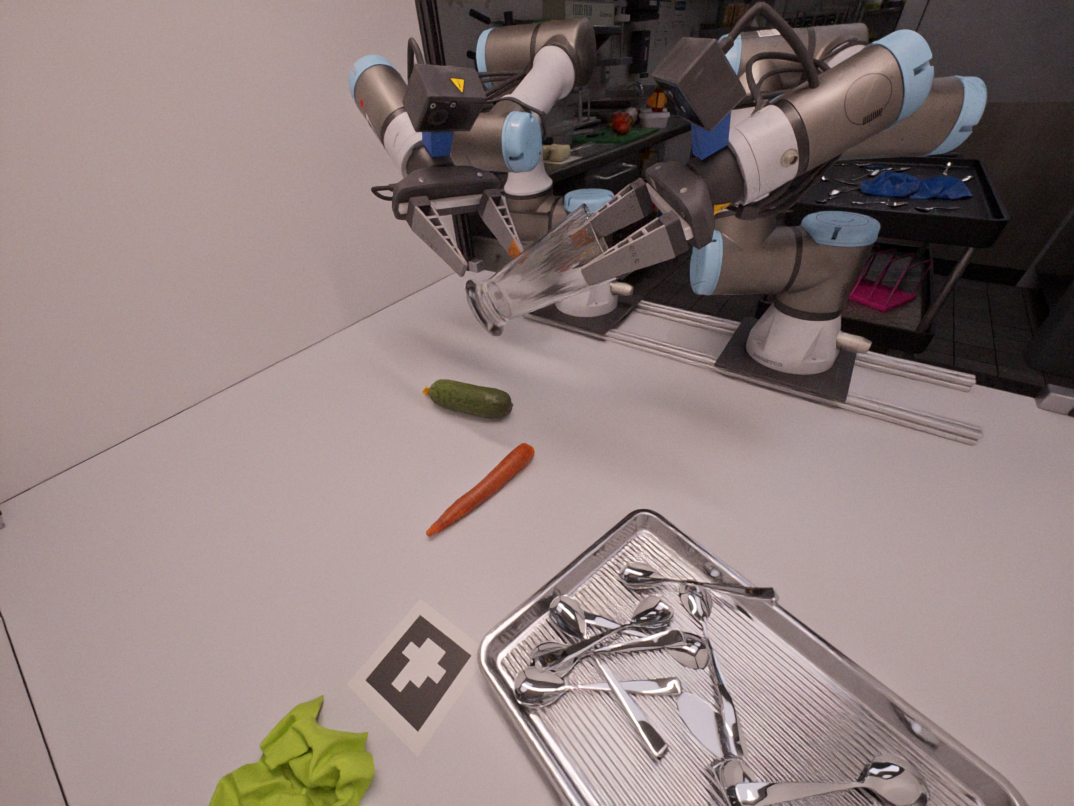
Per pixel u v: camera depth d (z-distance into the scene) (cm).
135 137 54.5
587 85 270.6
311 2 64.9
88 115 50.7
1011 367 193.8
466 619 40.4
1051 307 203.5
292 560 46.5
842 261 53.5
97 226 54.4
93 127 51.3
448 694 35.7
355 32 71.3
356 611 41.7
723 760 30.1
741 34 51.5
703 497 49.8
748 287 57.3
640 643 36.9
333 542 48.0
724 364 65.9
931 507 46.9
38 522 52.9
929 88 30.7
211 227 64.2
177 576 45.9
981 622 37.5
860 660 35.8
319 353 81.2
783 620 36.7
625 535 45.4
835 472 51.5
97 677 38.4
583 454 56.4
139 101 53.7
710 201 34.5
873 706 32.8
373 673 37.2
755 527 46.3
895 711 31.6
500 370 73.0
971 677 34.4
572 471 54.1
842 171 162.3
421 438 60.7
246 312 72.2
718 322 77.4
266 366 78.0
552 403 65.1
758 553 43.9
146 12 51.7
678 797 29.8
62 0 46.4
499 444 58.8
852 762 30.7
